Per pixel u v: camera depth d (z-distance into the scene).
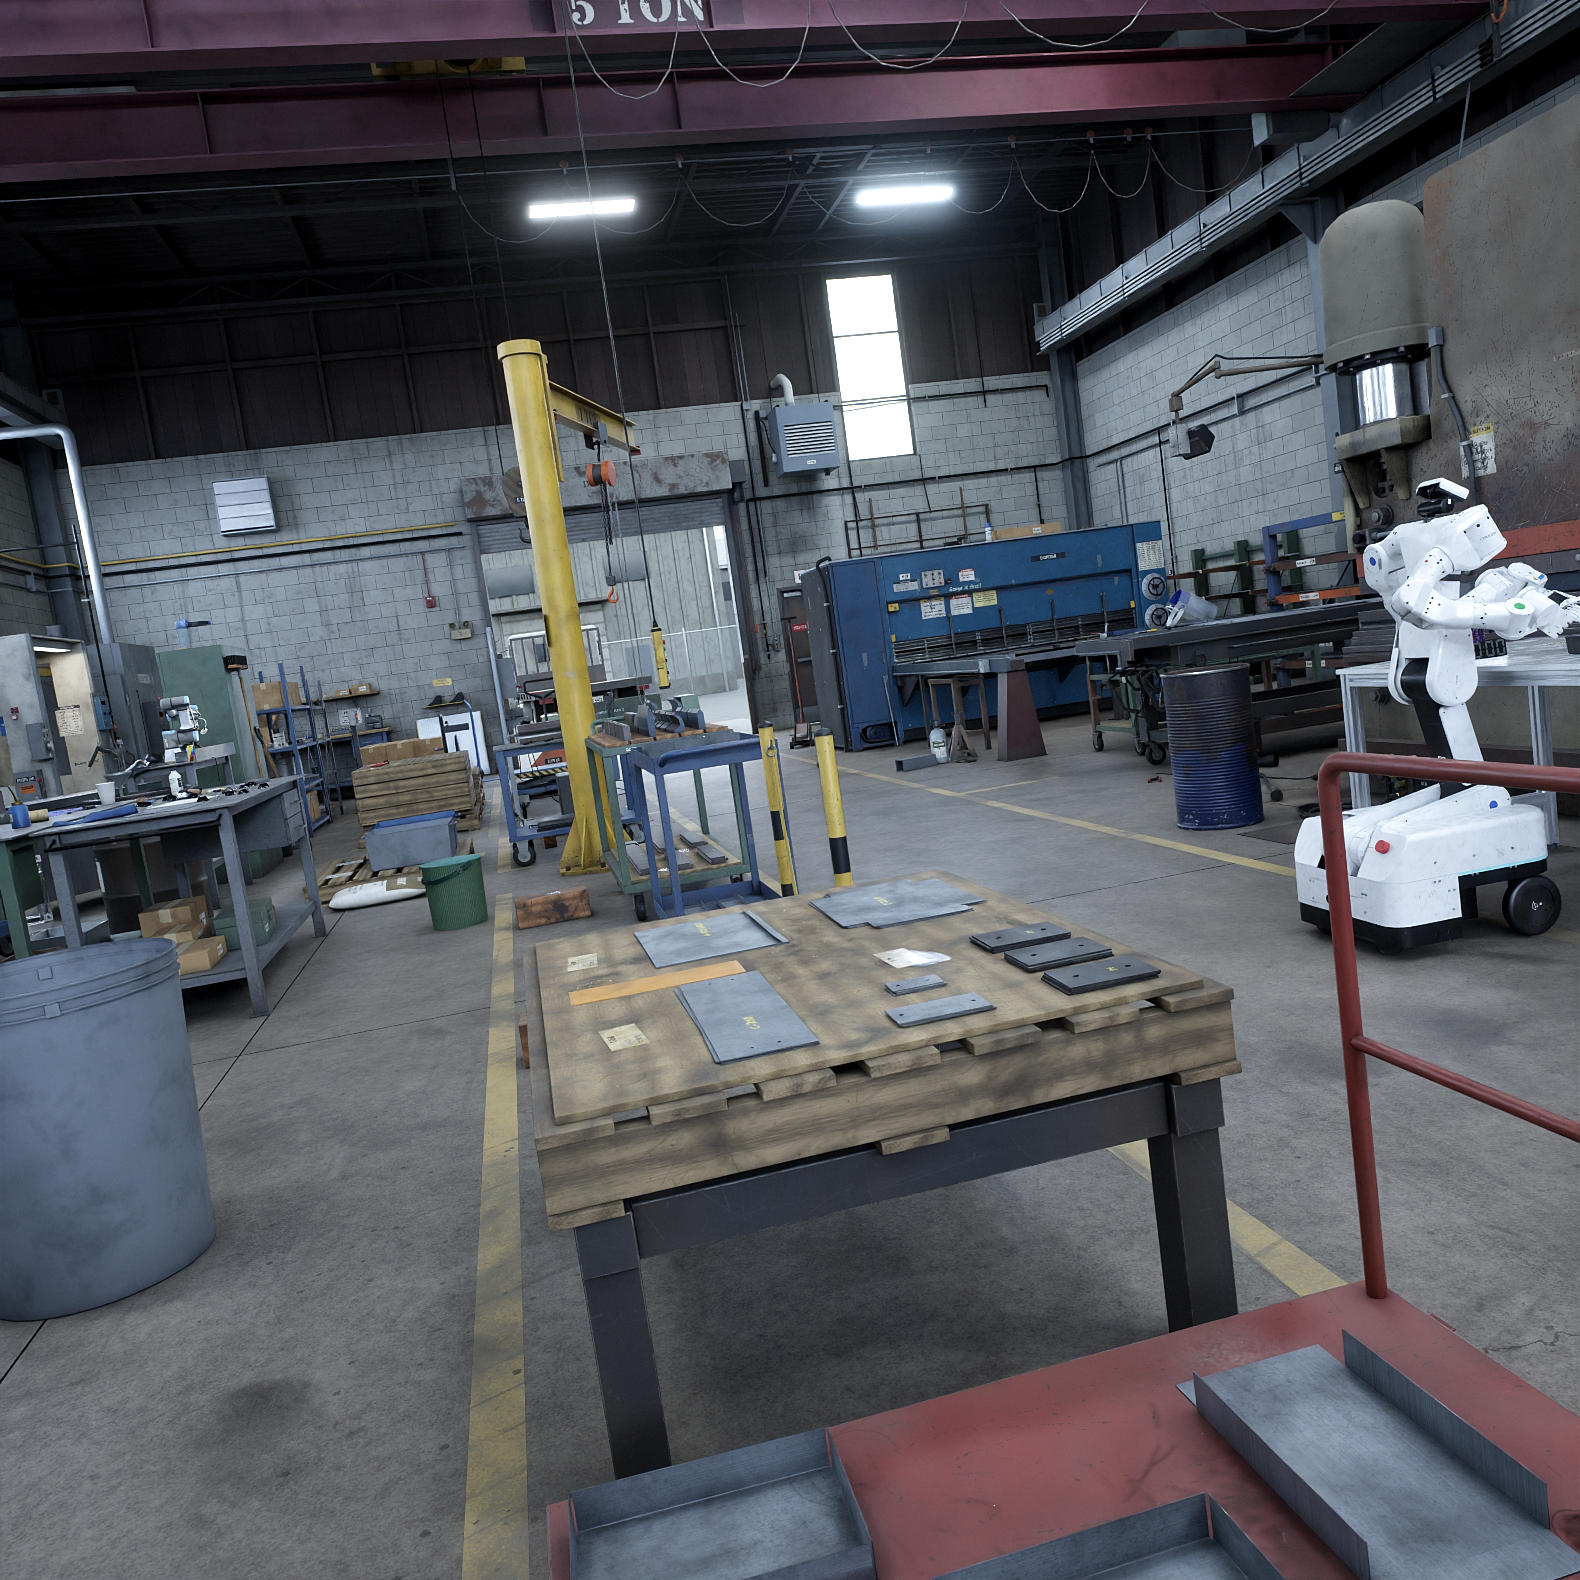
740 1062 1.748
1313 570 14.400
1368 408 6.036
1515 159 5.071
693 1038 1.892
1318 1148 2.547
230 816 4.974
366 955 5.972
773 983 2.141
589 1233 1.635
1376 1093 2.773
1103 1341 1.985
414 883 7.501
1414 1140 2.522
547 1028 2.061
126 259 15.826
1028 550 13.441
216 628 17.022
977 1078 1.740
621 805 11.158
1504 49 9.908
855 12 8.948
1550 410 5.101
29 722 11.280
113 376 16.558
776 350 18.555
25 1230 2.561
